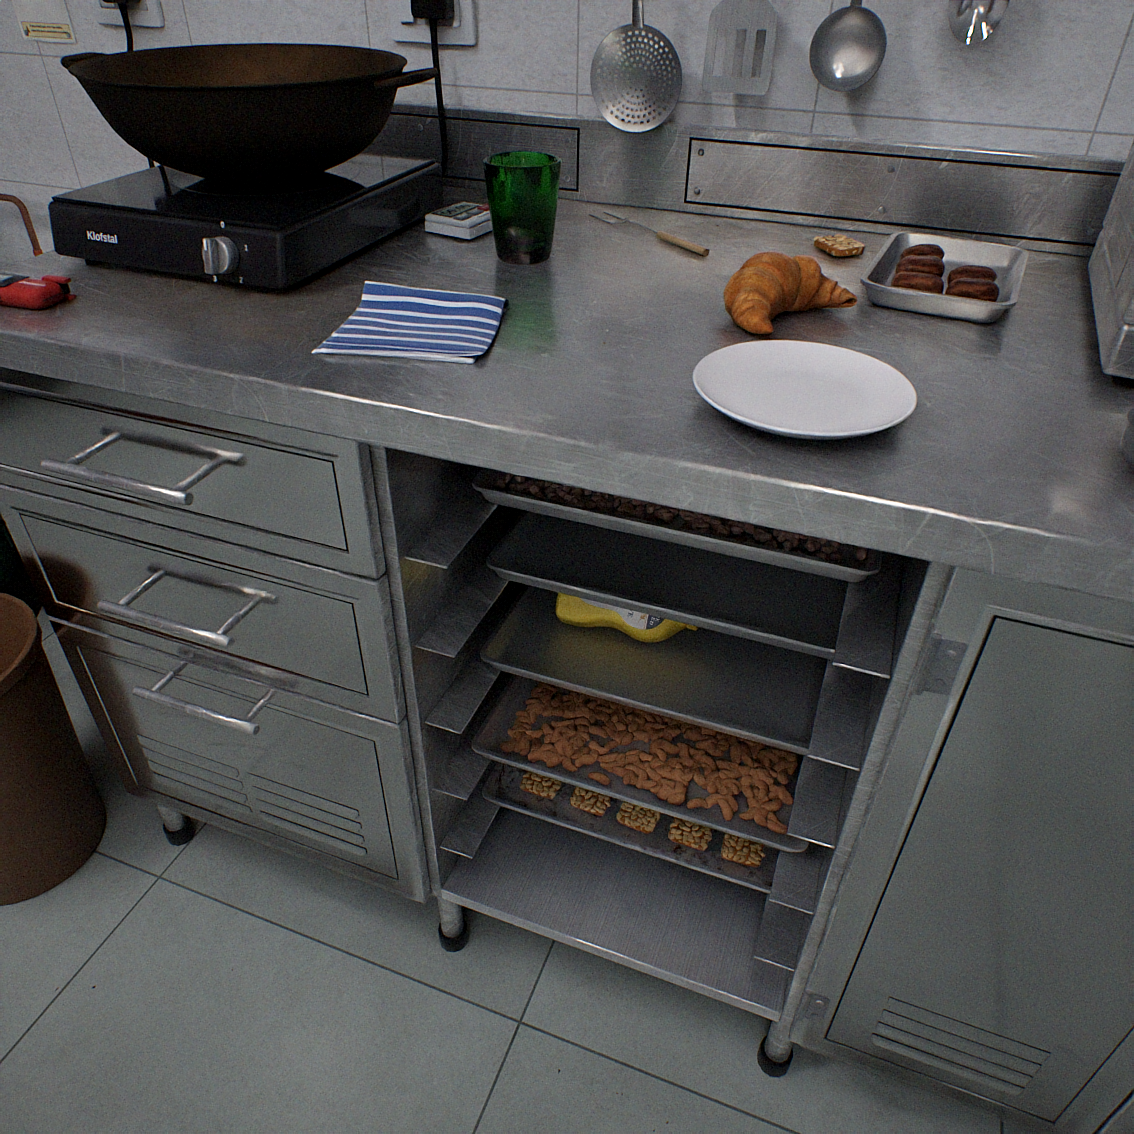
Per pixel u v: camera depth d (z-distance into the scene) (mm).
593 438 624
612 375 711
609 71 1084
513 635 1062
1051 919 736
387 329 768
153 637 998
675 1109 1074
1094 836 670
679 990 1194
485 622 1059
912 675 666
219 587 898
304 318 805
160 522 873
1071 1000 783
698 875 1145
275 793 1099
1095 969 750
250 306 829
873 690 810
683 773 1023
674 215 1101
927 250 916
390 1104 1075
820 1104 1081
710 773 1022
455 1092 1087
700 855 1076
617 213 1106
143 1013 1161
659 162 1088
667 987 1197
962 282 821
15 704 1137
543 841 1185
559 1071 1107
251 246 830
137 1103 1073
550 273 915
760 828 975
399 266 929
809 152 1021
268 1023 1153
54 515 933
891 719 703
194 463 805
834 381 686
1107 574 535
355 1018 1159
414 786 999
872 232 1046
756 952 976
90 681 1108
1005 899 742
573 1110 1072
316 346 753
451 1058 1120
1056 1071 847
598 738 1080
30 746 1178
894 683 682
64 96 1393
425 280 893
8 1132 1046
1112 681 591
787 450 613
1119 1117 852
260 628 913
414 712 930
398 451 760
